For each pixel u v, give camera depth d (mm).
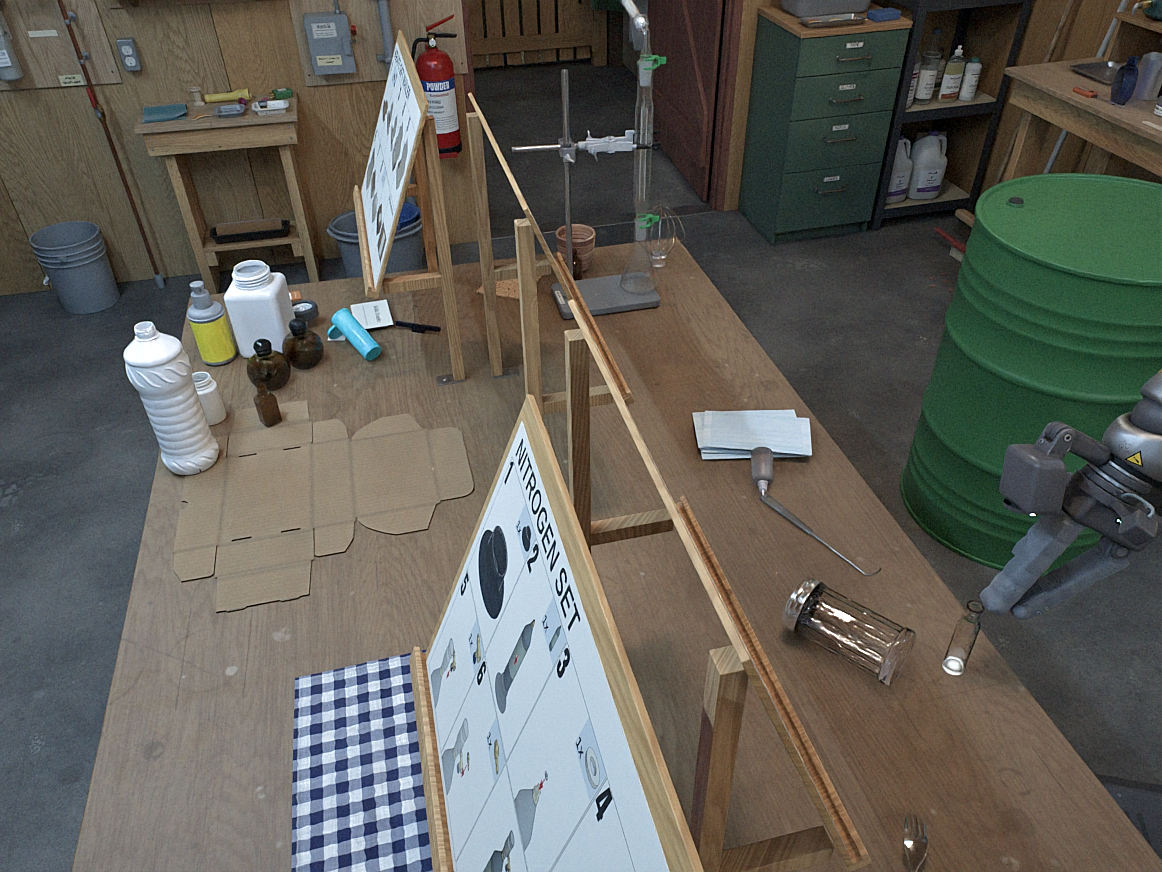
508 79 6050
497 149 1184
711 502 1380
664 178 4664
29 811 1946
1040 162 3776
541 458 687
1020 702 1091
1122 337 1981
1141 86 2727
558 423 1546
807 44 3493
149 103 3441
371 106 3648
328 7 3392
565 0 5949
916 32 3607
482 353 1727
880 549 1296
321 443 1507
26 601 2417
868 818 977
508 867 627
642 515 1041
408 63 1521
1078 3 3468
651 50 4907
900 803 990
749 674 532
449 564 1284
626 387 1242
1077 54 3507
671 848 447
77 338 3476
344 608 1222
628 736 502
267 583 1257
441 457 1472
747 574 1260
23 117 3383
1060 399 2111
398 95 1566
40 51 3262
